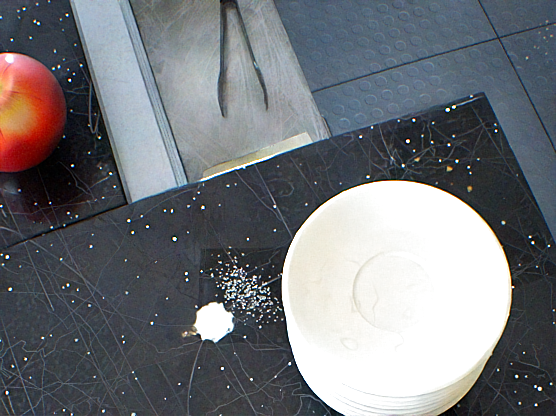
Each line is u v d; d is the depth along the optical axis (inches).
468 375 16.30
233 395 19.52
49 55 22.01
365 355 16.45
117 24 23.74
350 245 17.04
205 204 20.67
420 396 16.25
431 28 63.34
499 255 16.41
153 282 20.28
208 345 19.83
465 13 63.51
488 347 15.99
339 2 64.36
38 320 20.24
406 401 16.61
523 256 19.89
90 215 20.82
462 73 62.25
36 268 20.56
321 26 63.91
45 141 19.66
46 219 20.85
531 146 60.53
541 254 19.88
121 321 20.10
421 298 16.81
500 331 16.06
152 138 22.76
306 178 20.67
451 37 63.05
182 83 43.14
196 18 44.07
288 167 20.77
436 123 20.82
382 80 62.47
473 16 63.41
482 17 63.35
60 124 19.87
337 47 63.37
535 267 19.81
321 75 62.86
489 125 20.74
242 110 42.54
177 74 43.29
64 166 21.17
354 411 18.16
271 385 19.53
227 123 42.42
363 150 20.76
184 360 19.78
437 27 63.33
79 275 20.44
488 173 20.43
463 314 16.55
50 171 21.16
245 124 42.34
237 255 20.31
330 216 16.91
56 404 19.73
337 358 16.30
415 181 20.49
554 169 60.01
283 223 20.43
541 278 19.74
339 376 16.04
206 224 20.54
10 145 19.15
